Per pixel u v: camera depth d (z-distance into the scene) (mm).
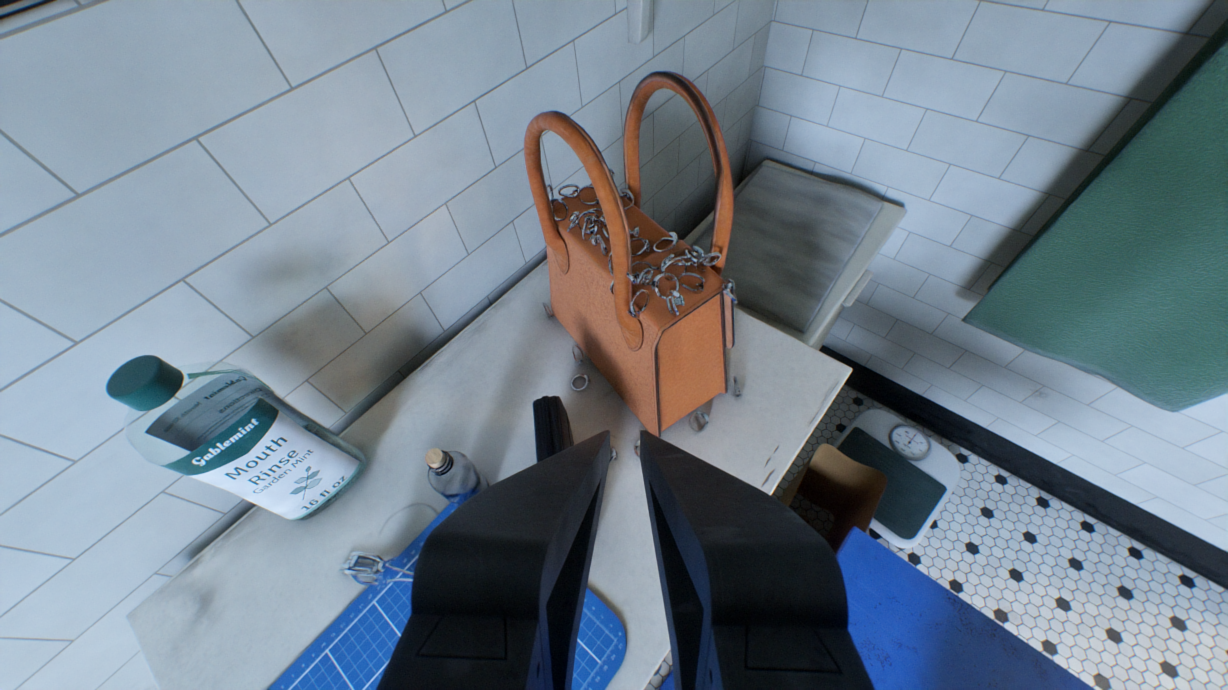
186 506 463
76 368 342
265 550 461
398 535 458
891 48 772
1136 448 957
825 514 1187
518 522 77
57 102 273
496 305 615
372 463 504
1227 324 631
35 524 372
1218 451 861
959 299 989
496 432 511
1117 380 776
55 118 275
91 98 282
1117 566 1067
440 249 543
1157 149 562
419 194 486
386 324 538
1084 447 1032
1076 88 663
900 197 926
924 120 811
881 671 465
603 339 477
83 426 364
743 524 76
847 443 1228
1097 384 922
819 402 496
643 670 378
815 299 787
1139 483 1004
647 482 129
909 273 1024
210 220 359
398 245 497
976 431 1192
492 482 479
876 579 511
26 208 285
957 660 465
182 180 334
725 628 65
